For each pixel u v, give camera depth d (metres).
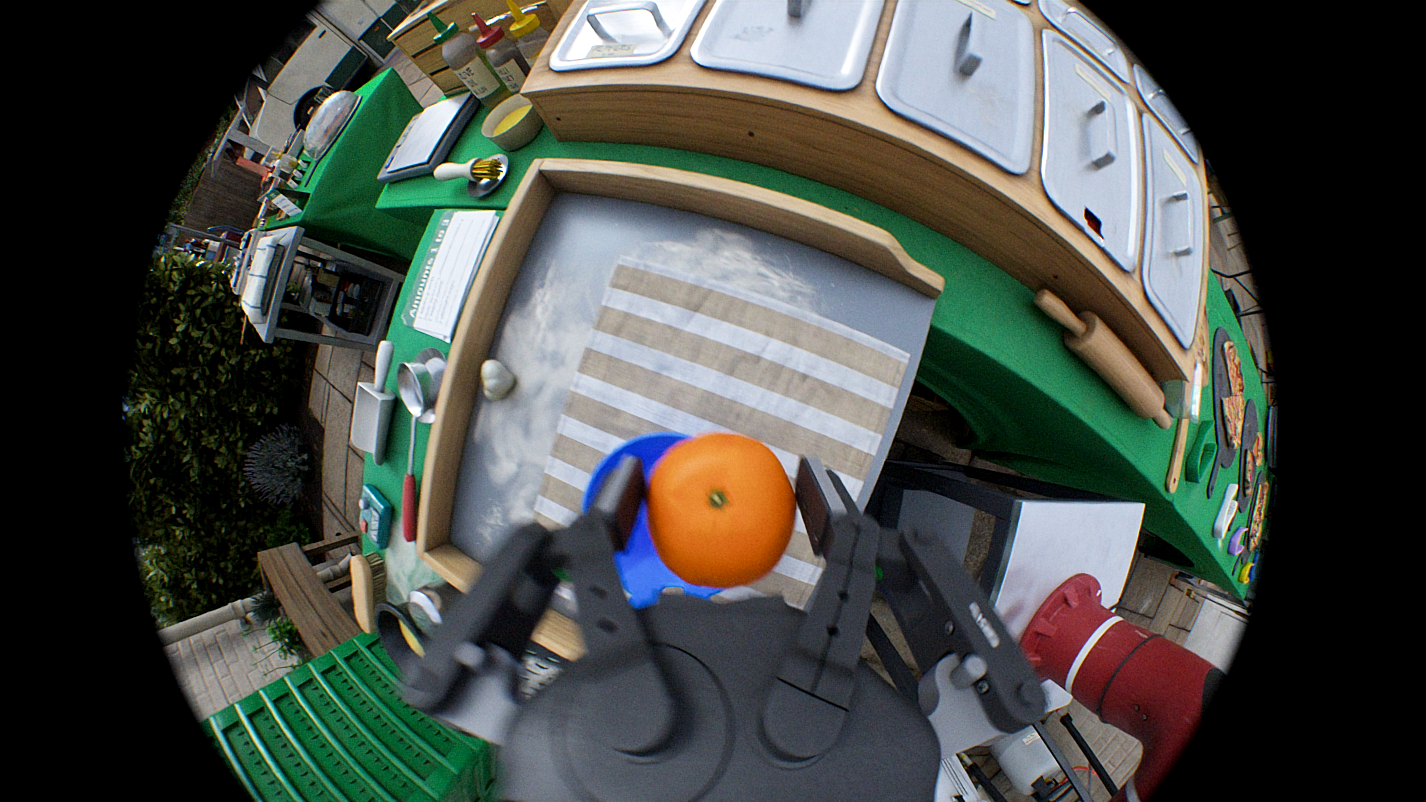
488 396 0.296
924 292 0.261
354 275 0.999
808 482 0.108
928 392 0.729
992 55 0.110
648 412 0.307
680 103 0.229
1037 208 0.161
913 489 0.683
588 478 0.319
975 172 0.170
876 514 0.787
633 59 0.193
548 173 0.274
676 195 0.269
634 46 0.191
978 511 0.935
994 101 0.135
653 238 0.299
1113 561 0.243
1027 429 0.404
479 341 0.310
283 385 1.302
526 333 0.324
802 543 0.292
